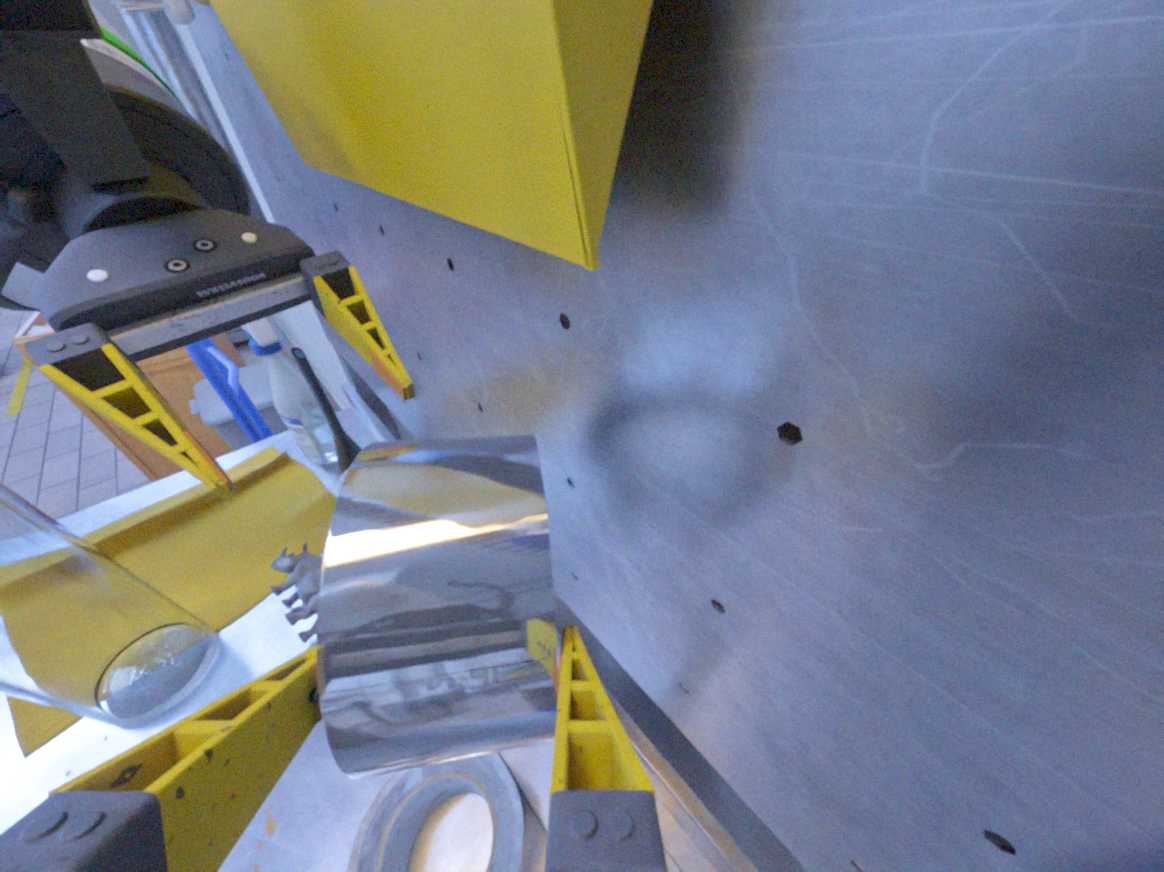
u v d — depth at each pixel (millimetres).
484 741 126
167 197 174
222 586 506
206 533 567
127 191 165
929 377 86
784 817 220
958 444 87
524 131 91
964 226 72
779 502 129
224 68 417
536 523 128
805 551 130
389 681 111
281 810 349
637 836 66
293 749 106
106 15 689
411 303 306
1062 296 67
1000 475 84
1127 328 64
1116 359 66
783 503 128
